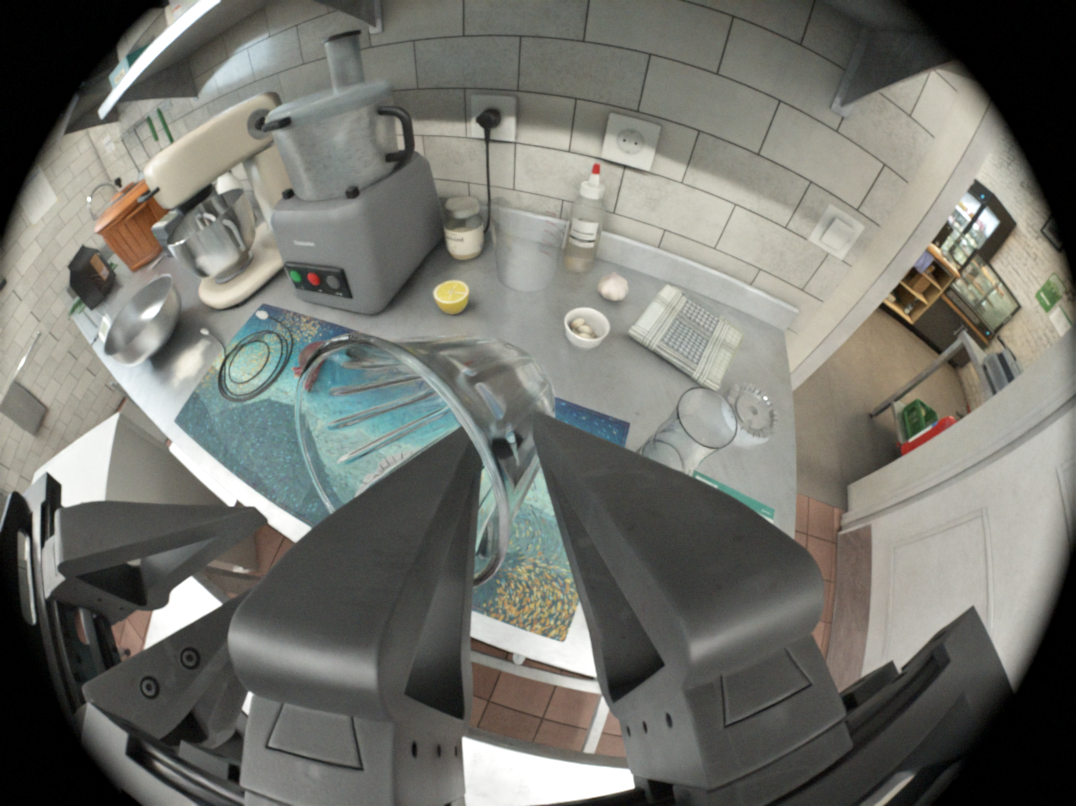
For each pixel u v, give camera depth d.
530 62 0.368
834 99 0.232
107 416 1.249
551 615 0.350
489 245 0.654
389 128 0.372
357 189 0.390
